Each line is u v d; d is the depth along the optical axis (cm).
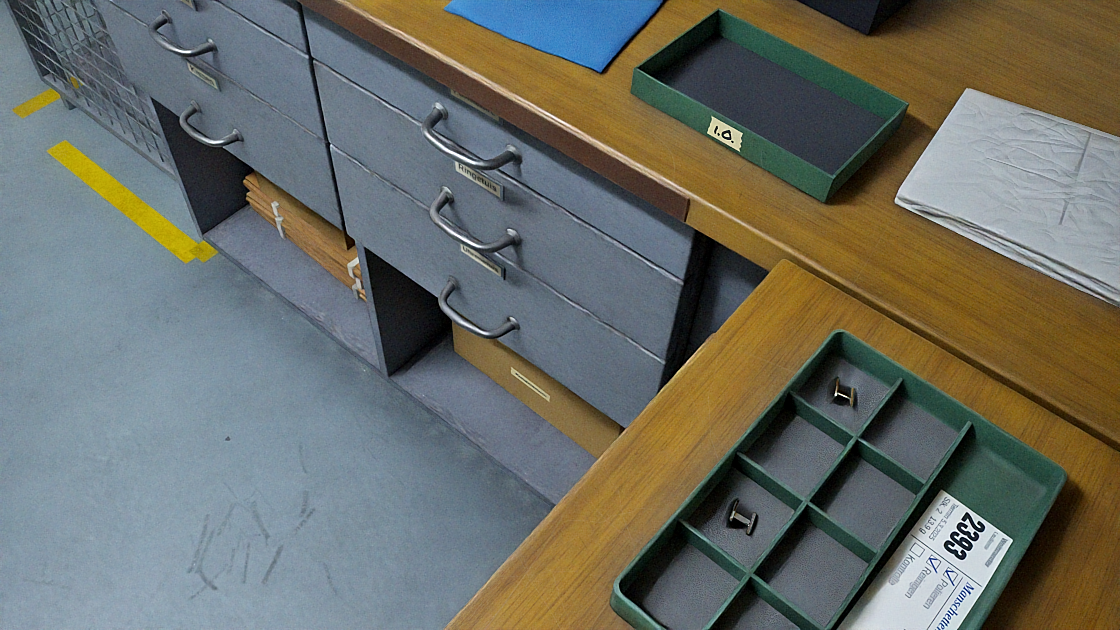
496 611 52.3
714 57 84.3
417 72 93.4
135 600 142.2
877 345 65.1
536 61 83.8
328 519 152.0
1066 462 59.6
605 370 105.5
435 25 86.7
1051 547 55.8
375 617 142.2
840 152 76.9
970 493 57.5
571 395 143.2
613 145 77.1
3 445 158.0
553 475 148.5
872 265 69.8
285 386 167.8
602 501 56.8
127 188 197.8
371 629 141.0
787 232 71.6
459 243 109.2
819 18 89.9
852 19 88.1
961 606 52.9
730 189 74.3
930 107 81.9
